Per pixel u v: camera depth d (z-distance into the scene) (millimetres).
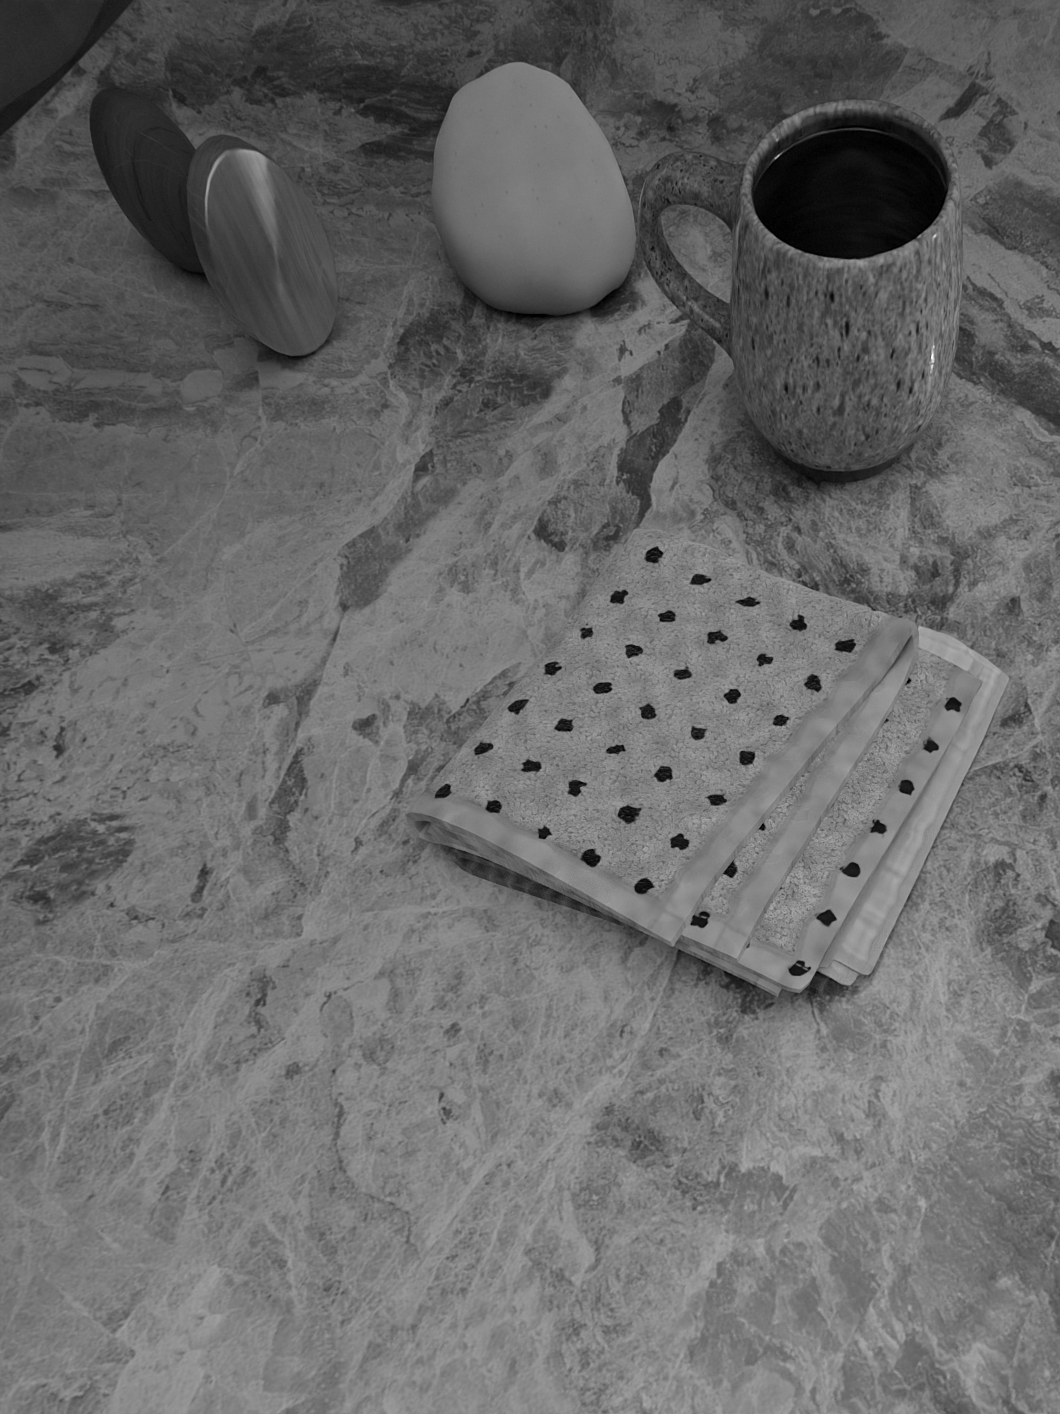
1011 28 674
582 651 467
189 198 541
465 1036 432
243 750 488
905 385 504
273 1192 407
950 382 579
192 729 493
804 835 433
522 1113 419
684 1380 378
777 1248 396
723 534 539
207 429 565
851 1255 395
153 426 565
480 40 673
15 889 460
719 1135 414
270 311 566
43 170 621
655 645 467
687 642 467
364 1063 427
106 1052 430
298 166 635
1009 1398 375
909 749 457
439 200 582
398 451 562
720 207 495
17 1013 437
